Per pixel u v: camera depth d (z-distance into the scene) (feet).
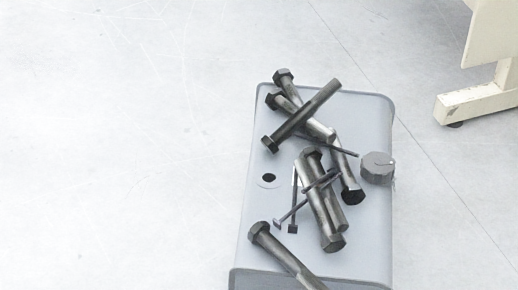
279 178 7.421
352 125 7.894
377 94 8.157
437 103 9.133
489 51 8.700
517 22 8.603
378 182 7.377
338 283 6.808
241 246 6.931
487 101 9.194
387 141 7.838
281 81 8.044
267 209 7.194
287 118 7.912
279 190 7.337
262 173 7.449
